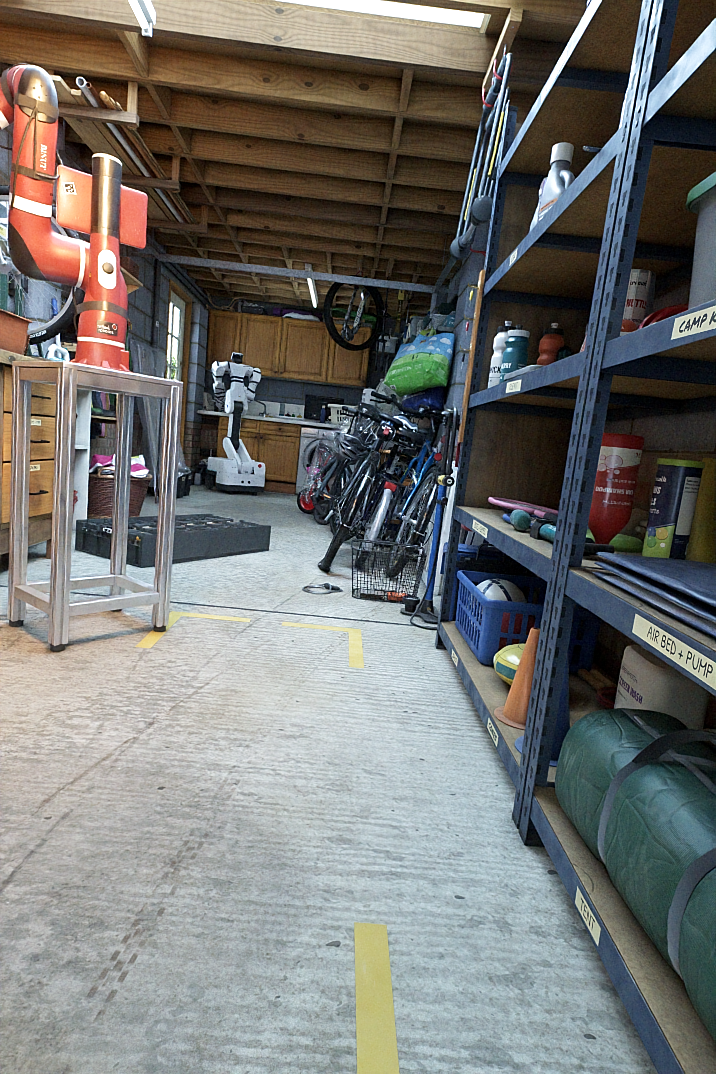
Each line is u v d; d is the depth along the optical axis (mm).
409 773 1367
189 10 2713
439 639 2287
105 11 2710
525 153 1916
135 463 4249
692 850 735
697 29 1334
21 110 1677
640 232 1487
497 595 2007
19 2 2701
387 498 3374
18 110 1679
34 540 2825
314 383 8116
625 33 1364
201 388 7665
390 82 3131
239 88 3124
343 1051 735
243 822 1135
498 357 1979
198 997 784
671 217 1386
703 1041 688
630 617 844
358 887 1001
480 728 1632
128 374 1864
